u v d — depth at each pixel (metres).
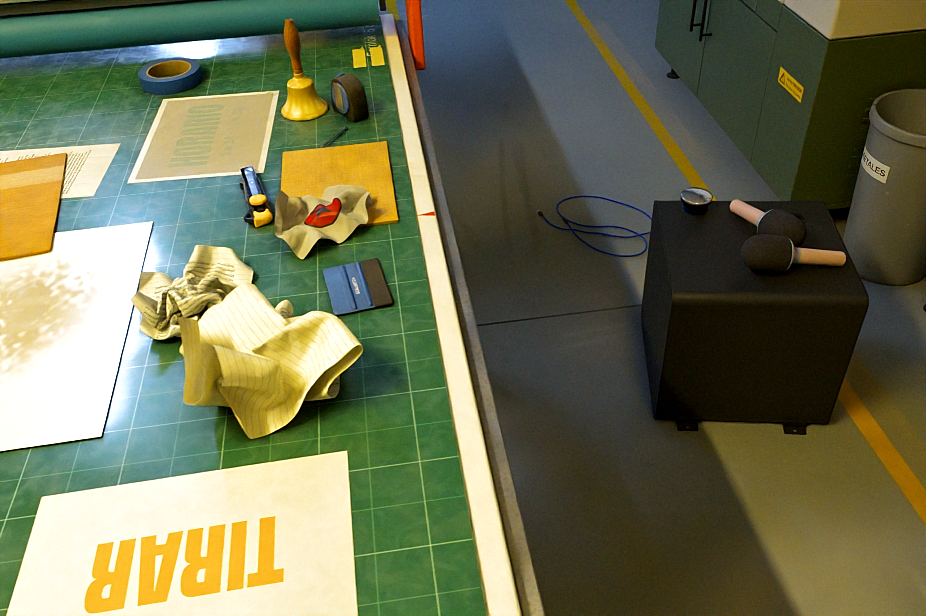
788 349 1.859
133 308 1.054
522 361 2.231
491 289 2.478
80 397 0.930
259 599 0.728
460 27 4.095
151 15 1.621
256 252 1.137
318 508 0.800
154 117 1.472
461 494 0.806
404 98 1.499
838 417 2.030
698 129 3.184
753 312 1.801
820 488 1.870
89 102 1.530
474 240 2.679
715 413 2.004
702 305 1.800
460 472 0.827
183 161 1.342
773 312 1.796
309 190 1.250
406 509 0.795
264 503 0.807
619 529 1.808
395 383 0.928
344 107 1.418
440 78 3.647
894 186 2.221
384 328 1.002
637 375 2.171
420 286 1.063
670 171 2.955
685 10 3.142
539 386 2.155
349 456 0.849
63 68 1.657
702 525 1.807
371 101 1.485
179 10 1.626
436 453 0.847
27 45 1.616
